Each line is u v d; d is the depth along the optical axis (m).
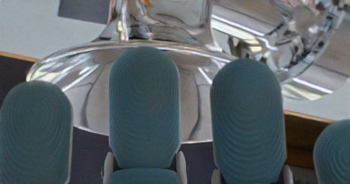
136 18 0.344
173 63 0.170
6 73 2.326
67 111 0.165
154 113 0.166
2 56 2.338
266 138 0.158
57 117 0.163
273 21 0.391
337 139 0.143
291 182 0.162
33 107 0.162
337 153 0.143
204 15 0.357
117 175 0.167
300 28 0.381
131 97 0.165
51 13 0.684
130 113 0.166
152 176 0.165
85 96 0.379
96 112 0.388
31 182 0.162
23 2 0.670
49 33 0.717
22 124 0.162
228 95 0.158
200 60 0.376
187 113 0.390
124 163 0.168
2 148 0.164
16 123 0.162
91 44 0.313
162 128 0.167
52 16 0.688
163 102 0.166
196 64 0.378
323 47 0.384
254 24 0.390
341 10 0.380
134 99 0.165
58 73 0.353
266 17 0.388
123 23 0.344
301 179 3.359
